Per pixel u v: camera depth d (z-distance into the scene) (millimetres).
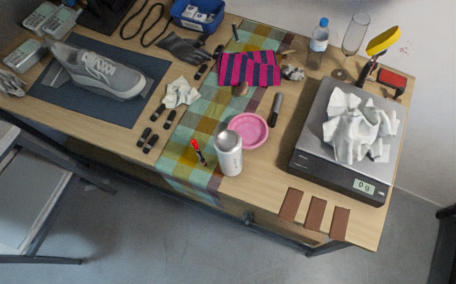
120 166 1400
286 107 778
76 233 1527
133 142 728
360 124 629
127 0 854
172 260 1521
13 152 1251
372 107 620
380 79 812
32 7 819
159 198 1610
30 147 951
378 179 669
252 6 826
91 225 1545
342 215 702
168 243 1545
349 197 716
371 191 671
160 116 753
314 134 692
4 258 1017
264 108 774
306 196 711
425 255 1600
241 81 781
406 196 1693
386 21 714
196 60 793
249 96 781
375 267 1568
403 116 725
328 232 689
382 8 686
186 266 1517
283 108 777
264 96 785
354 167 674
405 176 1486
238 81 780
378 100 734
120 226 1554
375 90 815
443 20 659
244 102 775
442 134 1046
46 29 789
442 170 1278
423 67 802
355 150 647
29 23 789
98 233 1535
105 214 1567
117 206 1584
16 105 741
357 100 713
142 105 757
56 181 1187
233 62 803
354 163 677
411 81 835
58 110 745
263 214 1237
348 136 621
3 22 773
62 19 803
